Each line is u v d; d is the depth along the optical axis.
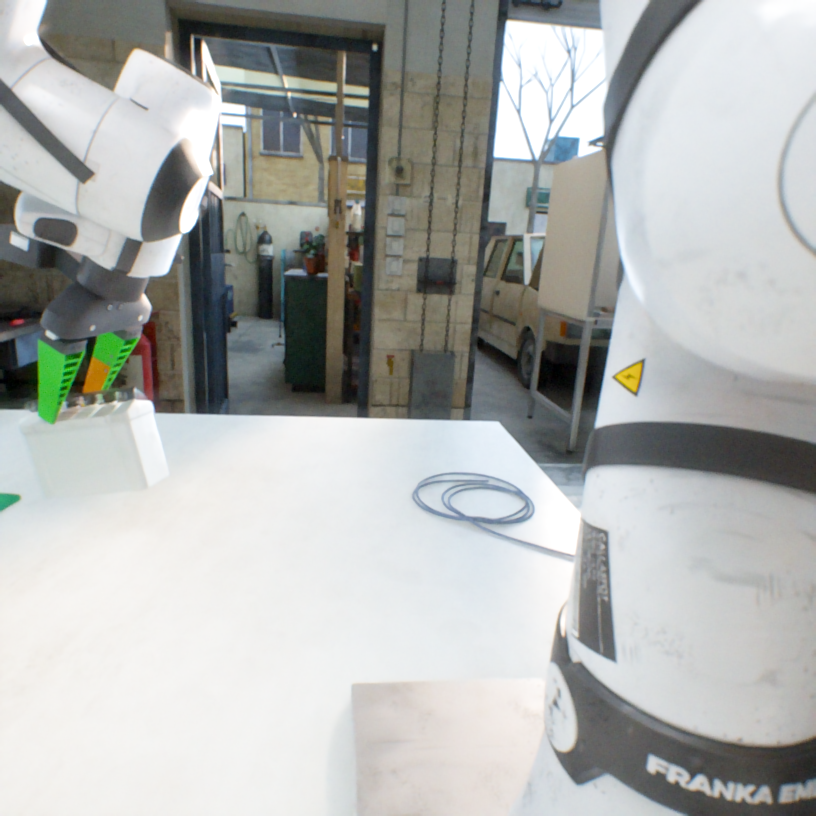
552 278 4.006
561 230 3.872
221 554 0.625
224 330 3.808
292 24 2.585
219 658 0.471
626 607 0.234
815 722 0.225
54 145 0.405
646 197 0.144
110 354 0.647
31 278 2.604
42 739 0.390
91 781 0.362
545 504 0.799
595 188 3.391
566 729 0.263
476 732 0.398
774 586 0.204
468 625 0.530
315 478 0.841
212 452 0.919
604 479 0.249
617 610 0.238
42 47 0.447
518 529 0.721
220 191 3.509
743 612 0.209
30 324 2.111
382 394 2.933
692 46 0.139
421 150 2.647
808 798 0.227
